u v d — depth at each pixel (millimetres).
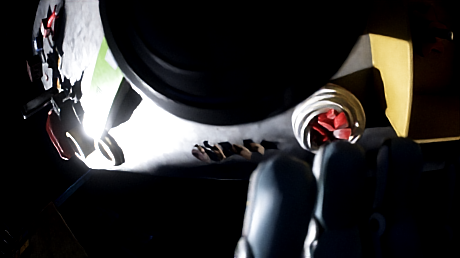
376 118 155
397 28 65
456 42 70
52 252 223
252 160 252
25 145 7968
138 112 295
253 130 225
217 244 2601
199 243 2912
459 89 87
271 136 220
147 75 50
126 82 227
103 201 4782
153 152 342
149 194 2527
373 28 103
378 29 94
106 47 179
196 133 266
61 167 6407
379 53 106
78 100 360
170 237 3470
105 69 202
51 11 248
